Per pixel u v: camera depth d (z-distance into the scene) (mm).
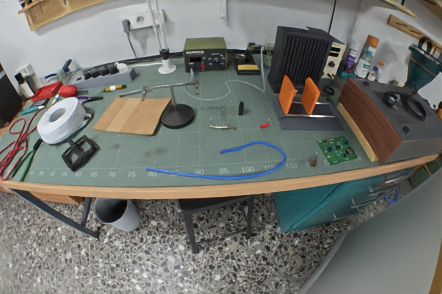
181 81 598
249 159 391
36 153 391
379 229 603
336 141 421
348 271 575
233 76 619
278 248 1029
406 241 365
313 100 422
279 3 628
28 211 1051
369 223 747
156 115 463
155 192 341
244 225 1139
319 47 449
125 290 822
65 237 982
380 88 430
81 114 451
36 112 516
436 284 142
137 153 400
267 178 361
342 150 402
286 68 498
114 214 1114
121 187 343
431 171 979
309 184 368
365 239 663
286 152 403
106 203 1035
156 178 359
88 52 706
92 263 900
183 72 641
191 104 513
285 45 441
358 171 365
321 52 461
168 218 1162
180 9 634
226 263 978
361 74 638
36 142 411
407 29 596
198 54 581
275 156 396
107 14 590
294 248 1021
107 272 880
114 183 347
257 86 578
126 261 947
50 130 377
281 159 391
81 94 580
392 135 312
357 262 569
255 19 688
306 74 514
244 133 441
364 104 401
